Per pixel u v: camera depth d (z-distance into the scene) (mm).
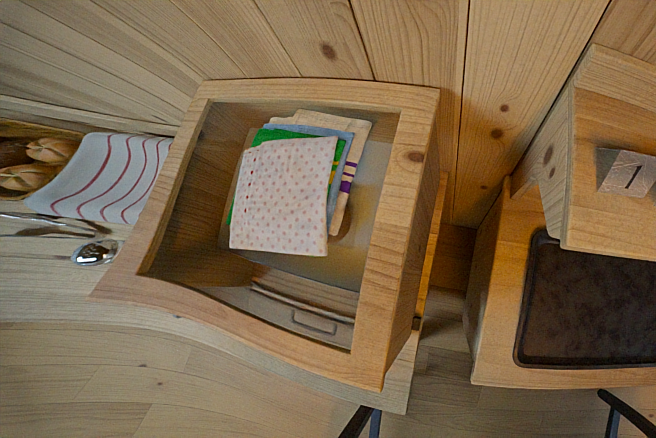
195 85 476
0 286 693
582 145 315
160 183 384
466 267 1553
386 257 365
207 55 375
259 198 363
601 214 297
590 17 246
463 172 785
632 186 289
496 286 665
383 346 339
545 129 461
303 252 355
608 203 300
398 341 476
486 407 1367
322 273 539
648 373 603
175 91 511
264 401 1323
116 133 744
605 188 297
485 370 618
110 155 737
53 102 735
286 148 381
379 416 1154
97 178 722
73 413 1310
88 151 725
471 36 318
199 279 487
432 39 333
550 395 1380
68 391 1333
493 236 878
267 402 1323
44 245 720
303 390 1358
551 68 344
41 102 744
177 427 1282
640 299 650
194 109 420
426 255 739
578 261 675
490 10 273
